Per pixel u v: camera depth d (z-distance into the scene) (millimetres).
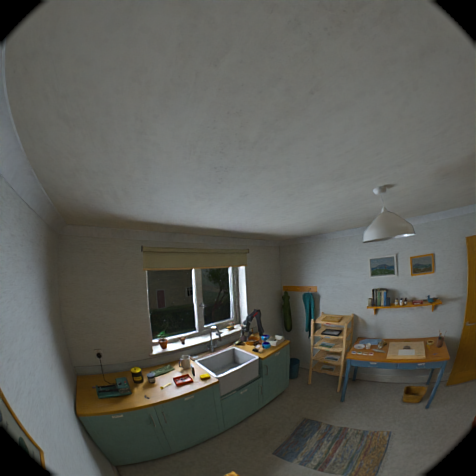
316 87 291
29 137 242
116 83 233
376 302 1832
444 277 1245
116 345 1321
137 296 1588
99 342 1216
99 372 1091
